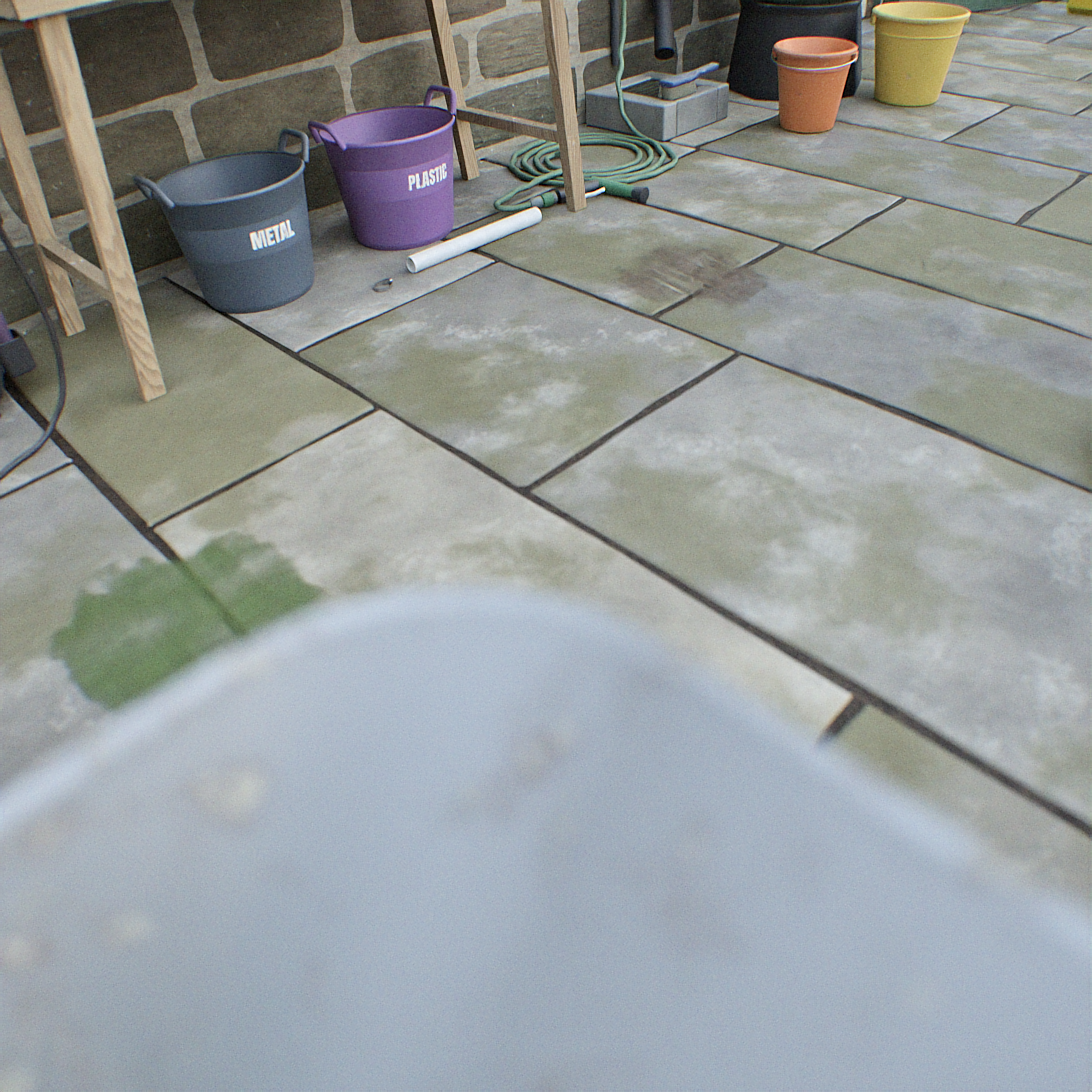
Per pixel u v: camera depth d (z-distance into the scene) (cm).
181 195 188.2
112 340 184.3
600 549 122.8
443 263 202.4
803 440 139.7
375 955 34.8
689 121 266.1
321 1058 34.7
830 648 106.3
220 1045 34.2
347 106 222.2
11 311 186.9
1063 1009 23.3
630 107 264.0
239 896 34.1
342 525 130.6
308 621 35.4
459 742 35.0
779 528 123.8
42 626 118.0
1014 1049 23.7
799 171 237.8
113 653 113.3
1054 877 82.1
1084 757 92.0
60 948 30.3
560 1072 30.9
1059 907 24.4
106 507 138.2
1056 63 318.7
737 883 29.1
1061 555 116.0
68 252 168.6
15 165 164.4
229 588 121.3
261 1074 34.6
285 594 119.6
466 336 173.9
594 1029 30.6
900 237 198.7
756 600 113.4
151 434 153.9
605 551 122.4
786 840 28.5
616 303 181.9
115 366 174.9
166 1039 33.1
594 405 151.3
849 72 286.8
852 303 174.7
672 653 32.8
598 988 30.9
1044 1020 23.5
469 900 34.1
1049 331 162.0
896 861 26.6
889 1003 25.7
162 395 164.4
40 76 169.9
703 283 185.8
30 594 123.3
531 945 32.6
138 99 185.5
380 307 186.5
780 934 27.9
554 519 128.5
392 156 192.0
